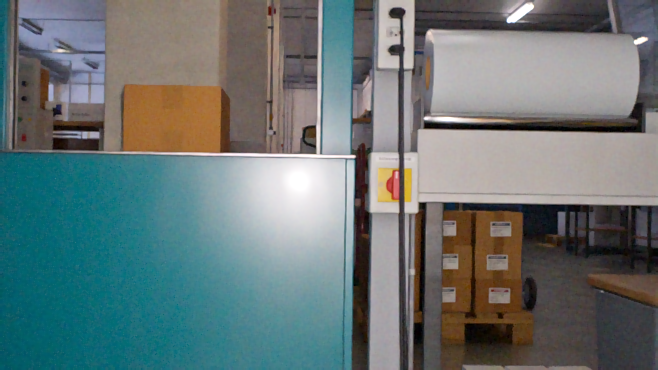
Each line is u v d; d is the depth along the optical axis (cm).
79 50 2354.4
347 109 222.6
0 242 207.8
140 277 208.9
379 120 200.3
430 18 1836.3
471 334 479.3
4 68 219.8
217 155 208.6
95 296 208.5
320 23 224.9
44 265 208.1
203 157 209.4
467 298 455.9
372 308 200.2
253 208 209.8
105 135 372.9
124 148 219.7
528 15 1788.3
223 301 209.5
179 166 209.2
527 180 209.5
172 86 220.1
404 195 185.2
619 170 210.2
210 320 209.4
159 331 209.0
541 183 209.6
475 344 448.3
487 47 207.5
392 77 200.4
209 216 209.4
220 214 209.5
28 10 1821.6
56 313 208.2
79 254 208.4
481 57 206.5
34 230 208.1
